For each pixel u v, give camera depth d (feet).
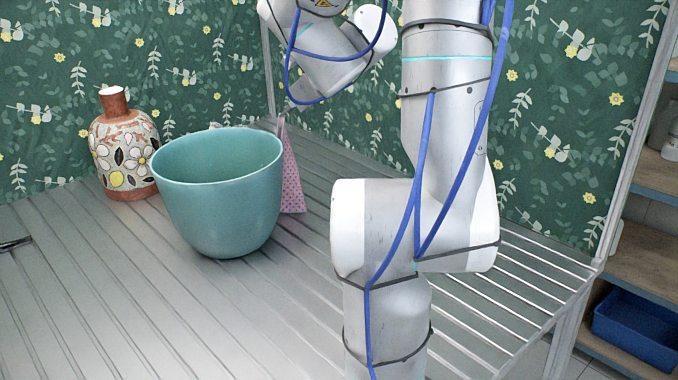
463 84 1.770
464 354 2.977
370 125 5.107
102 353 3.110
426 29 1.764
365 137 5.234
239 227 3.551
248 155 4.197
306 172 5.060
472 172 1.863
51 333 3.216
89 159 5.049
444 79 1.773
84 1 4.504
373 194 1.933
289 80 5.897
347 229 1.893
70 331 3.227
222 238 3.575
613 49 3.128
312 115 5.805
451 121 1.802
